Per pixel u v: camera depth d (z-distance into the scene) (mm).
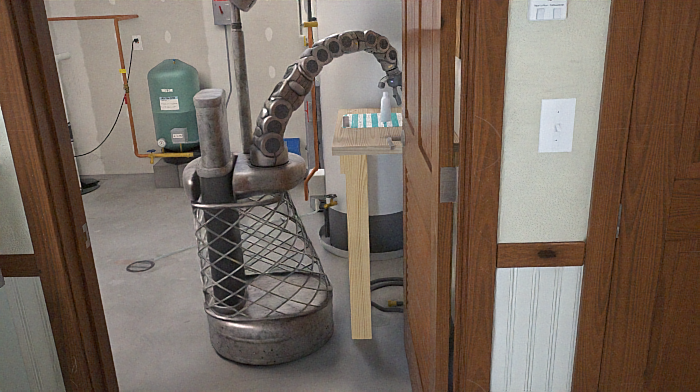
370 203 3431
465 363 1473
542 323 1443
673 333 1452
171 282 3336
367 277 2639
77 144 5235
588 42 1225
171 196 4694
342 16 3125
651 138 1291
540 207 1345
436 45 1416
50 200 1360
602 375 1492
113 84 5053
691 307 1428
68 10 4863
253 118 5120
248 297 2731
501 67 1228
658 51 1231
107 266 3557
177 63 4681
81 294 1484
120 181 5104
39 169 1326
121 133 5192
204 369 2572
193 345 2746
